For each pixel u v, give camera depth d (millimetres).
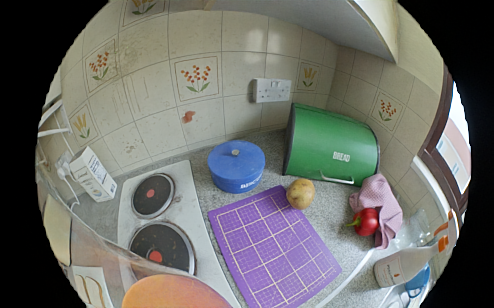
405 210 289
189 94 343
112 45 99
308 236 276
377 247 213
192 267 207
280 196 358
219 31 242
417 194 250
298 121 371
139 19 95
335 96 561
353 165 348
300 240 270
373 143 337
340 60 431
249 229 290
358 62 354
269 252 252
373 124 423
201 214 306
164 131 377
